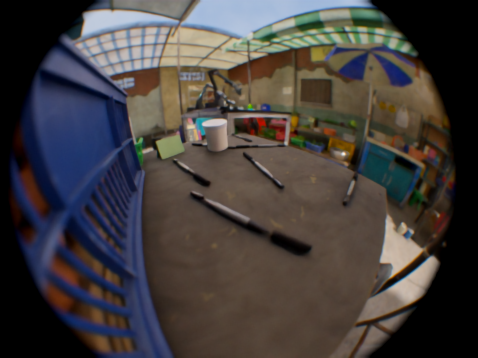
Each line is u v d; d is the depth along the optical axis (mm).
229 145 441
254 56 3057
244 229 138
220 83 4675
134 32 914
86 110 53
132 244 89
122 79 2494
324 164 293
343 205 154
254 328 50
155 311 55
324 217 141
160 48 1900
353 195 172
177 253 109
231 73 4459
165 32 1312
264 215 155
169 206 172
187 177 247
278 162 301
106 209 74
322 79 2043
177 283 82
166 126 4270
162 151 347
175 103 4073
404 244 429
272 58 2799
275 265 97
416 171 552
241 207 170
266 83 3444
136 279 63
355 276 64
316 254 99
